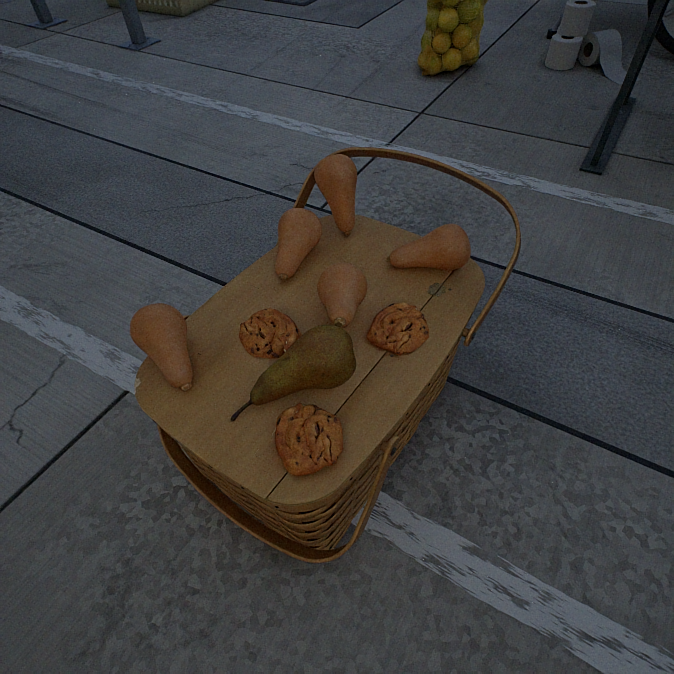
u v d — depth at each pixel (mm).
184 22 2421
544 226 1206
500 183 1345
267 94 1807
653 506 732
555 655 611
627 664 602
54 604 670
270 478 503
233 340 635
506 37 2122
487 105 1679
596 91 1719
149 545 717
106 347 982
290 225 709
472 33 1793
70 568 700
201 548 711
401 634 631
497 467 780
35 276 1141
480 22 1765
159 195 1361
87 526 740
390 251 748
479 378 899
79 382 926
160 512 750
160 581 683
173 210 1309
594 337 957
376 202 1304
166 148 1548
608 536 704
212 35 2277
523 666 605
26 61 2108
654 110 1603
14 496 783
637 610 642
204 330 648
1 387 924
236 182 1395
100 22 2455
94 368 946
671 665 602
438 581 671
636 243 1148
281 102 1755
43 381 930
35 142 1599
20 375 942
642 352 928
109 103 1793
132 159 1505
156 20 2455
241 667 613
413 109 1680
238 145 1547
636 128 1526
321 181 733
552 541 702
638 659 605
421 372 589
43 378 935
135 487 779
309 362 532
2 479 797
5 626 655
